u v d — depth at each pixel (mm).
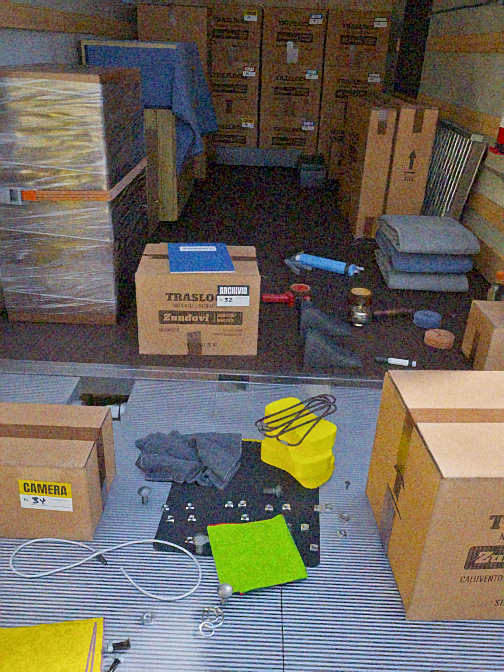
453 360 2032
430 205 3318
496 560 1029
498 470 952
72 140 1859
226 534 1236
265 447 1462
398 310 2283
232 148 5044
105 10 3492
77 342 2031
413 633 1068
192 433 1586
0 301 2173
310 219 3634
